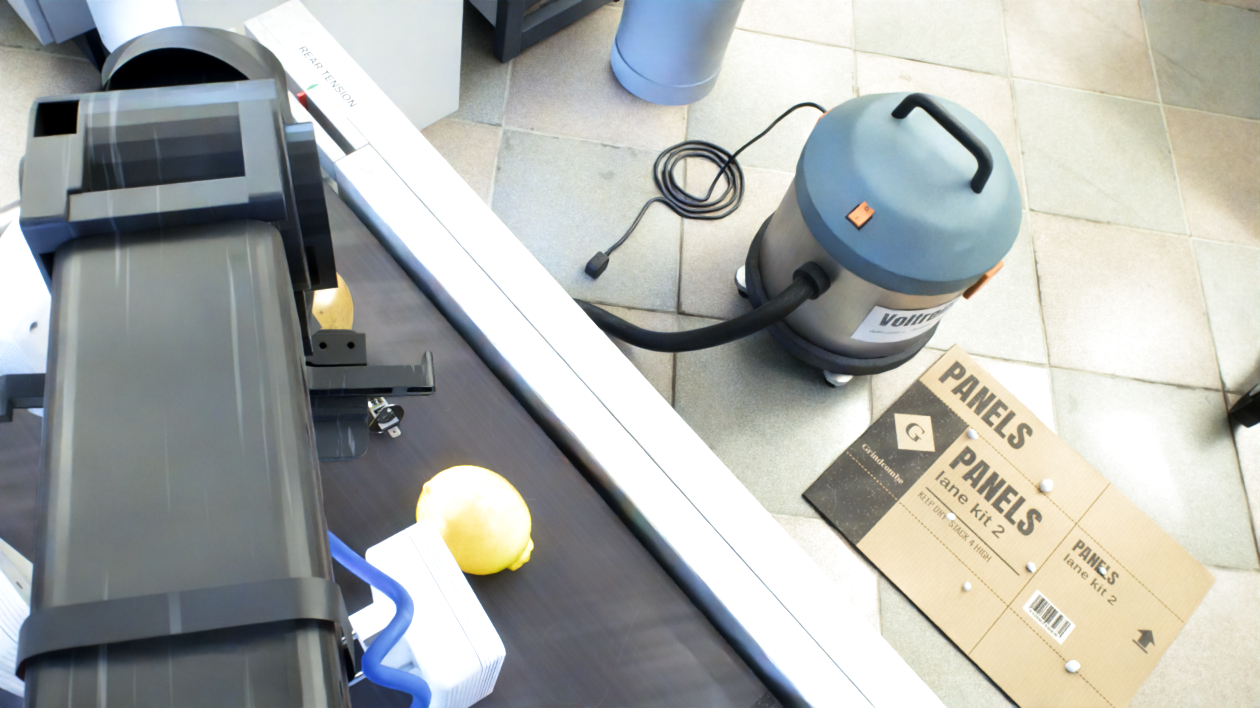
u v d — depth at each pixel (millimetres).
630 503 656
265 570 192
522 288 707
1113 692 1574
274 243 252
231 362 223
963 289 1462
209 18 1301
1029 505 1690
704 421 1669
